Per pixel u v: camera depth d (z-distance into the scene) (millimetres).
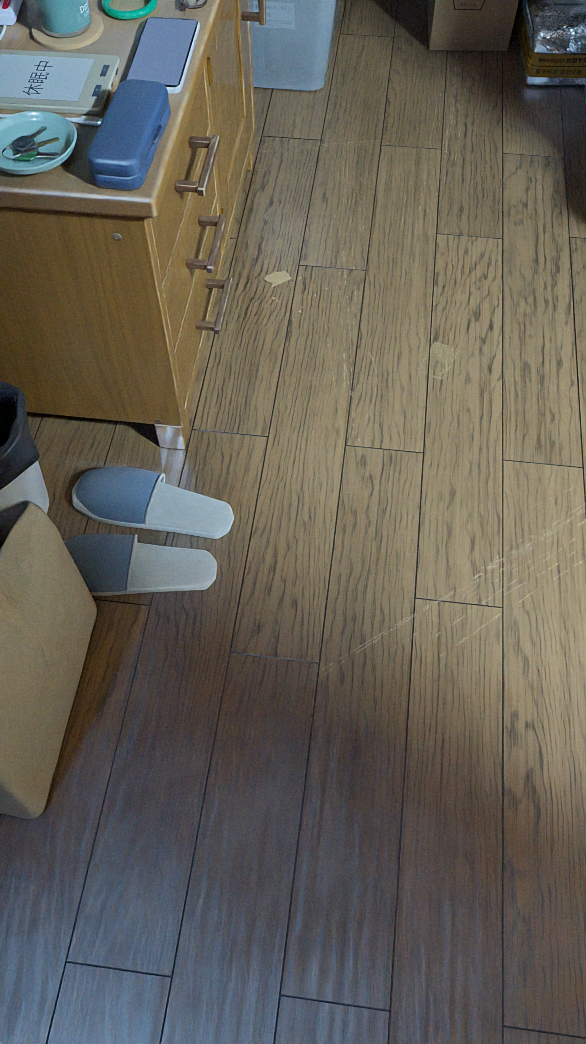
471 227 1703
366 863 1083
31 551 1016
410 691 1201
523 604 1269
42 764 1087
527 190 1760
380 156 1823
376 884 1069
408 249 1671
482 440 1428
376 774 1141
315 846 1094
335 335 1555
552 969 1019
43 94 1083
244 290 1617
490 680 1208
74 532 1342
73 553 1267
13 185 1005
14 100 1078
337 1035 985
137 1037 986
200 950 1033
